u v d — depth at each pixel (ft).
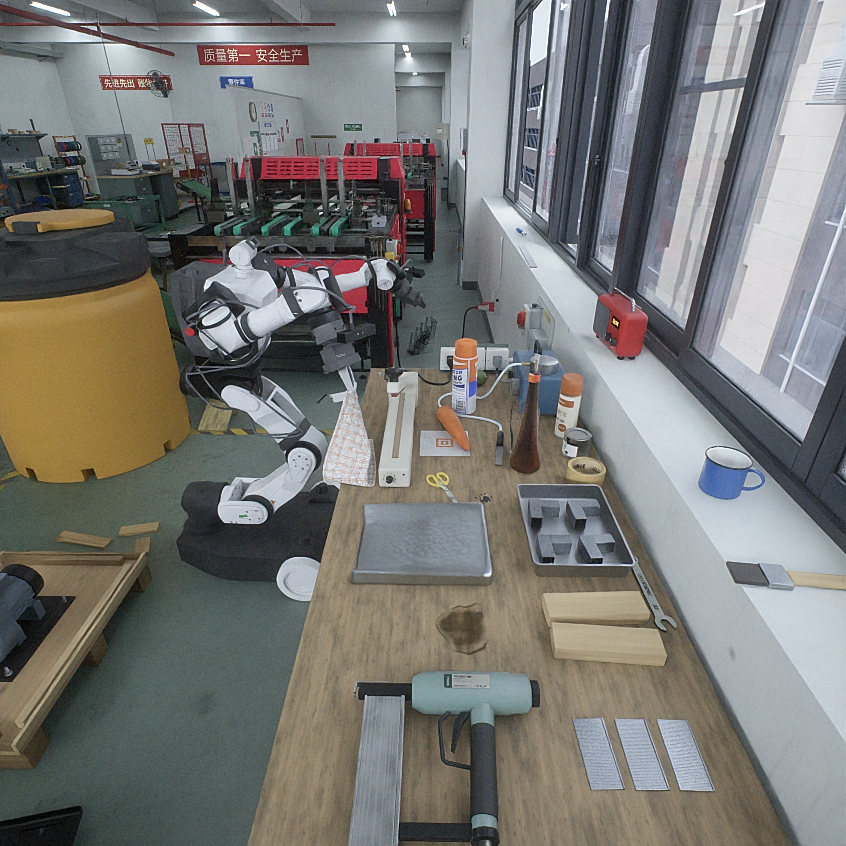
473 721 2.811
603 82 7.927
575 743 2.843
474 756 2.658
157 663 6.360
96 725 5.703
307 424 7.009
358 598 3.711
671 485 3.852
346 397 4.813
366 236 11.045
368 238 11.137
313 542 7.170
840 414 3.270
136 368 9.384
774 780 2.678
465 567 3.862
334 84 42.071
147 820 4.925
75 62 41.603
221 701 5.942
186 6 34.385
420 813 2.553
